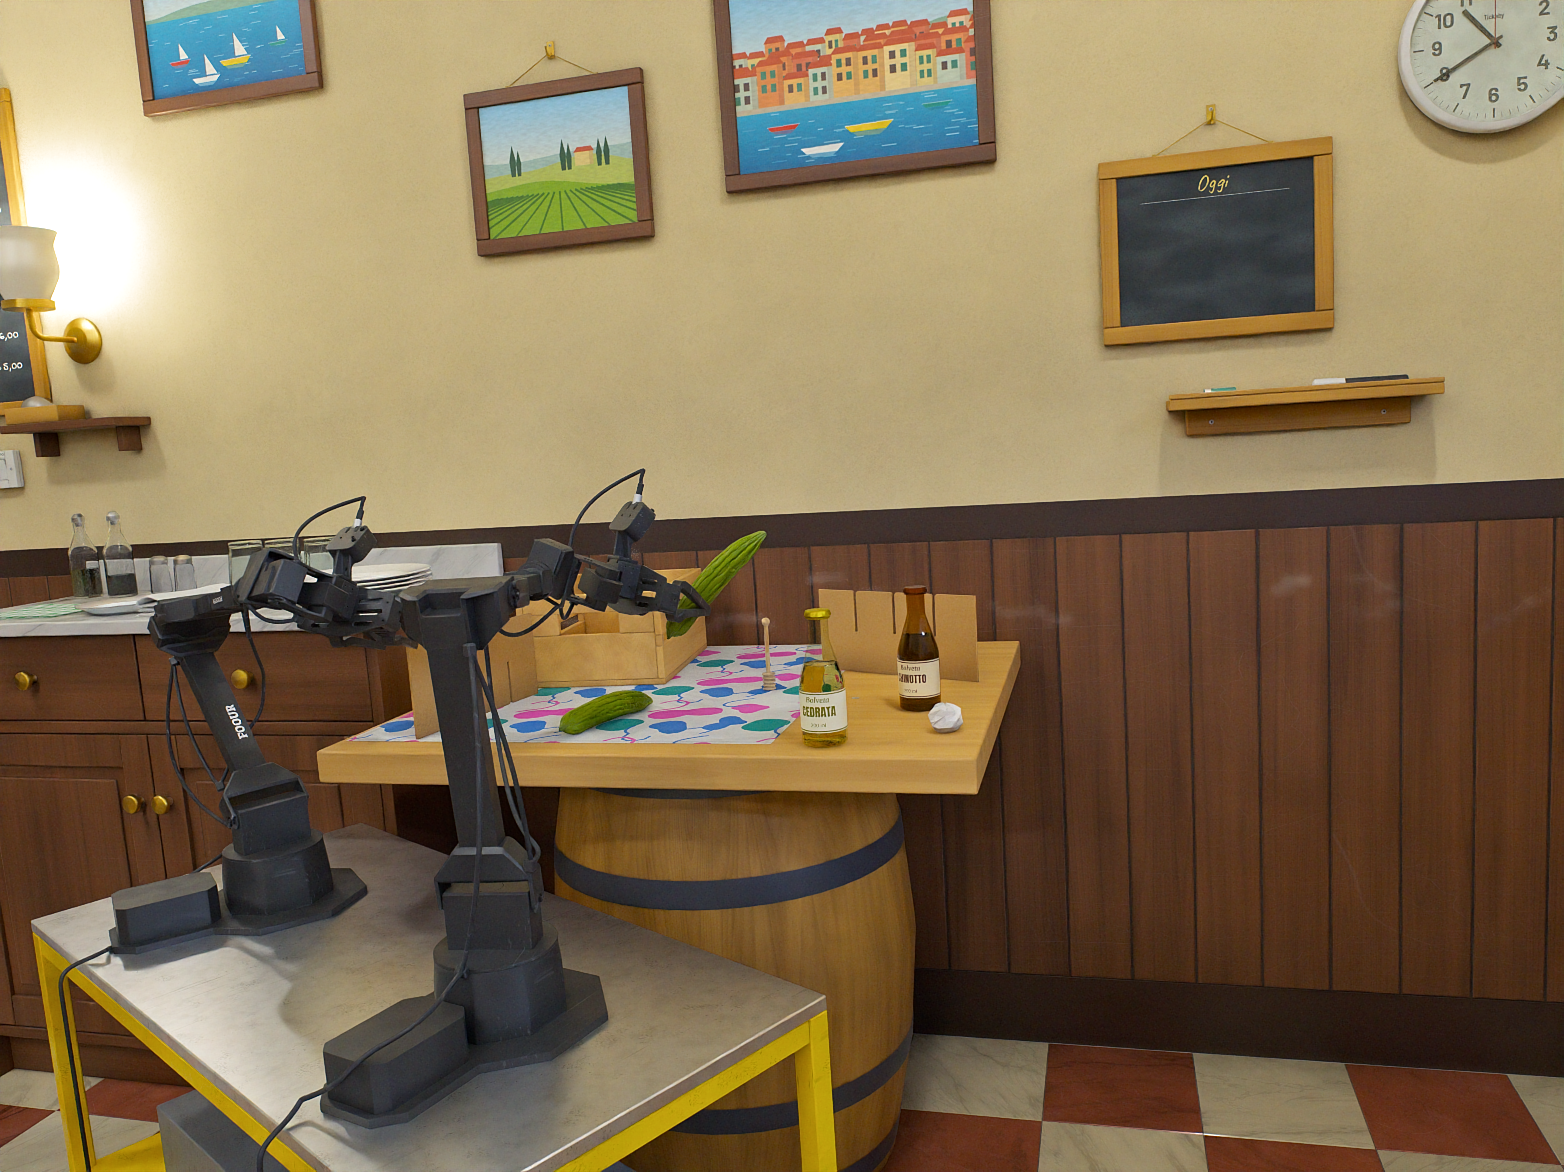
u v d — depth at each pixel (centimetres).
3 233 231.1
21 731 215.5
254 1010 125.4
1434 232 183.6
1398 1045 201.9
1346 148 185.1
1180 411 196.9
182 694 205.0
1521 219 180.3
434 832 208.2
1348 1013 203.3
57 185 247.9
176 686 161.8
